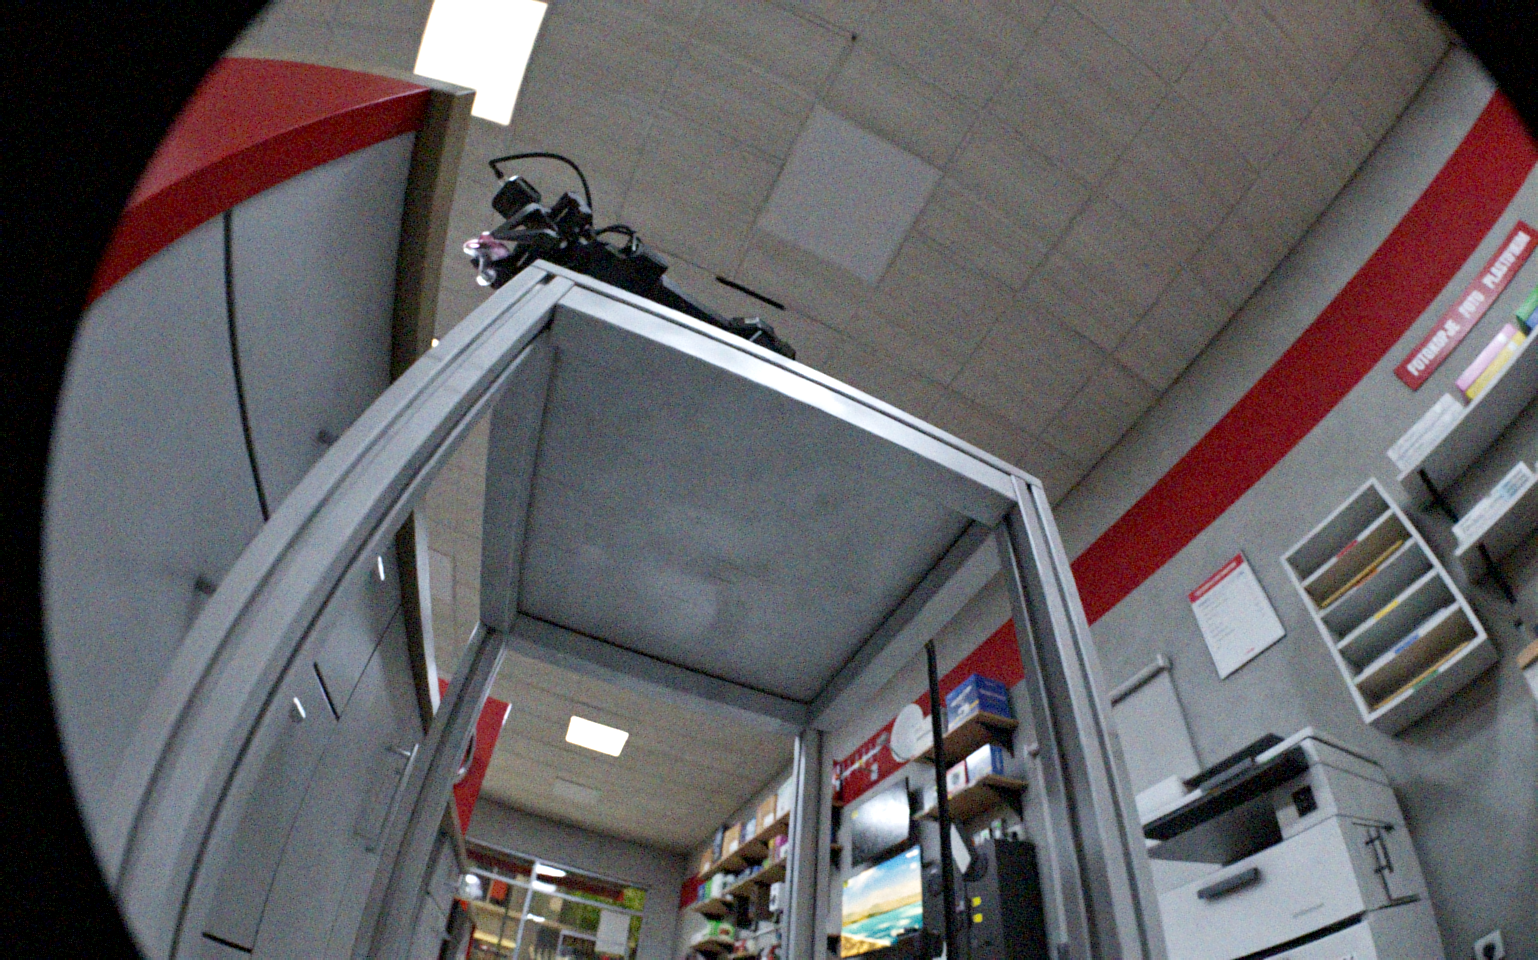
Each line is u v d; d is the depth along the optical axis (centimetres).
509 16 161.5
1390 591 147.9
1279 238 223.1
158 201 10.4
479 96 184.7
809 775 74.1
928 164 217.3
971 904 250.3
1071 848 31.9
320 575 19.0
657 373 42.4
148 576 17.8
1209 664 215.9
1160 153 204.8
